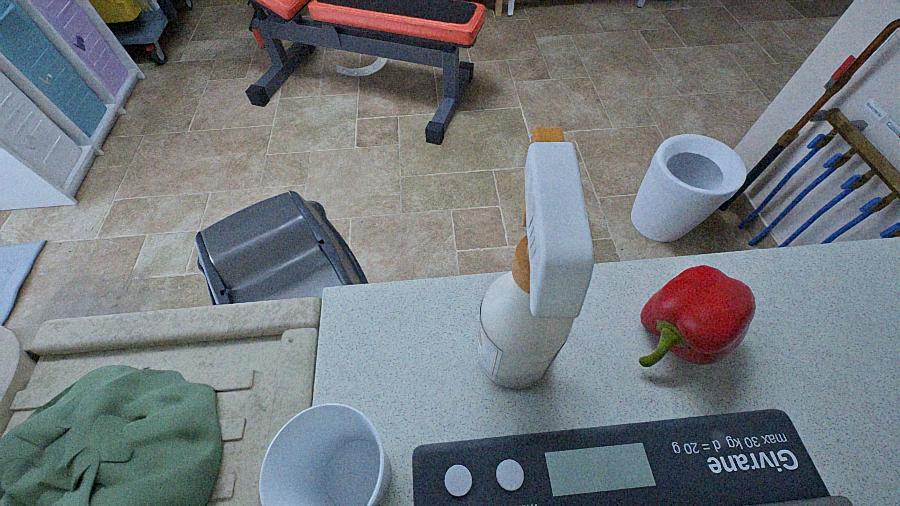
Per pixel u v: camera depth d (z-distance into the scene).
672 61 2.112
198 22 2.421
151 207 1.629
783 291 0.386
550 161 0.191
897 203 1.025
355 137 1.837
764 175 1.424
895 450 0.310
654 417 0.327
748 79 2.017
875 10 1.037
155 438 0.288
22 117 1.470
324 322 0.377
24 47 1.497
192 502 0.289
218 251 0.828
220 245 0.836
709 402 0.332
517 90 2.003
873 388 0.336
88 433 0.273
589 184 1.654
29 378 0.370
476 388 0.342
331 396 0.340
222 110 1.959
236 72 2.131
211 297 0.873
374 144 1.808
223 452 0.331
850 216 1.143
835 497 0.260
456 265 1.454
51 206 1.642
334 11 1.588
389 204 1.615
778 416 0.298
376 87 2.037
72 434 0.272
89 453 0.267
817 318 0.371
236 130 1.877
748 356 0.352
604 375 0.346
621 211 1.574
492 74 2.079
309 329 0.375
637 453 0.285
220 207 1.622
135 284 1.434
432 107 1.942
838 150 1.161
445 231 1.536
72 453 0.266
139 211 1.618
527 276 0.207
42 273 1.466
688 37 2.233
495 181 1.674
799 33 2.236
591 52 2.172
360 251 1.493
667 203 1.308
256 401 0.353
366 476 0.297
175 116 1.941
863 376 0.341
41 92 1.532
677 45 2.193
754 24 2.294
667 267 0.403
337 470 0.299
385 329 0.372
